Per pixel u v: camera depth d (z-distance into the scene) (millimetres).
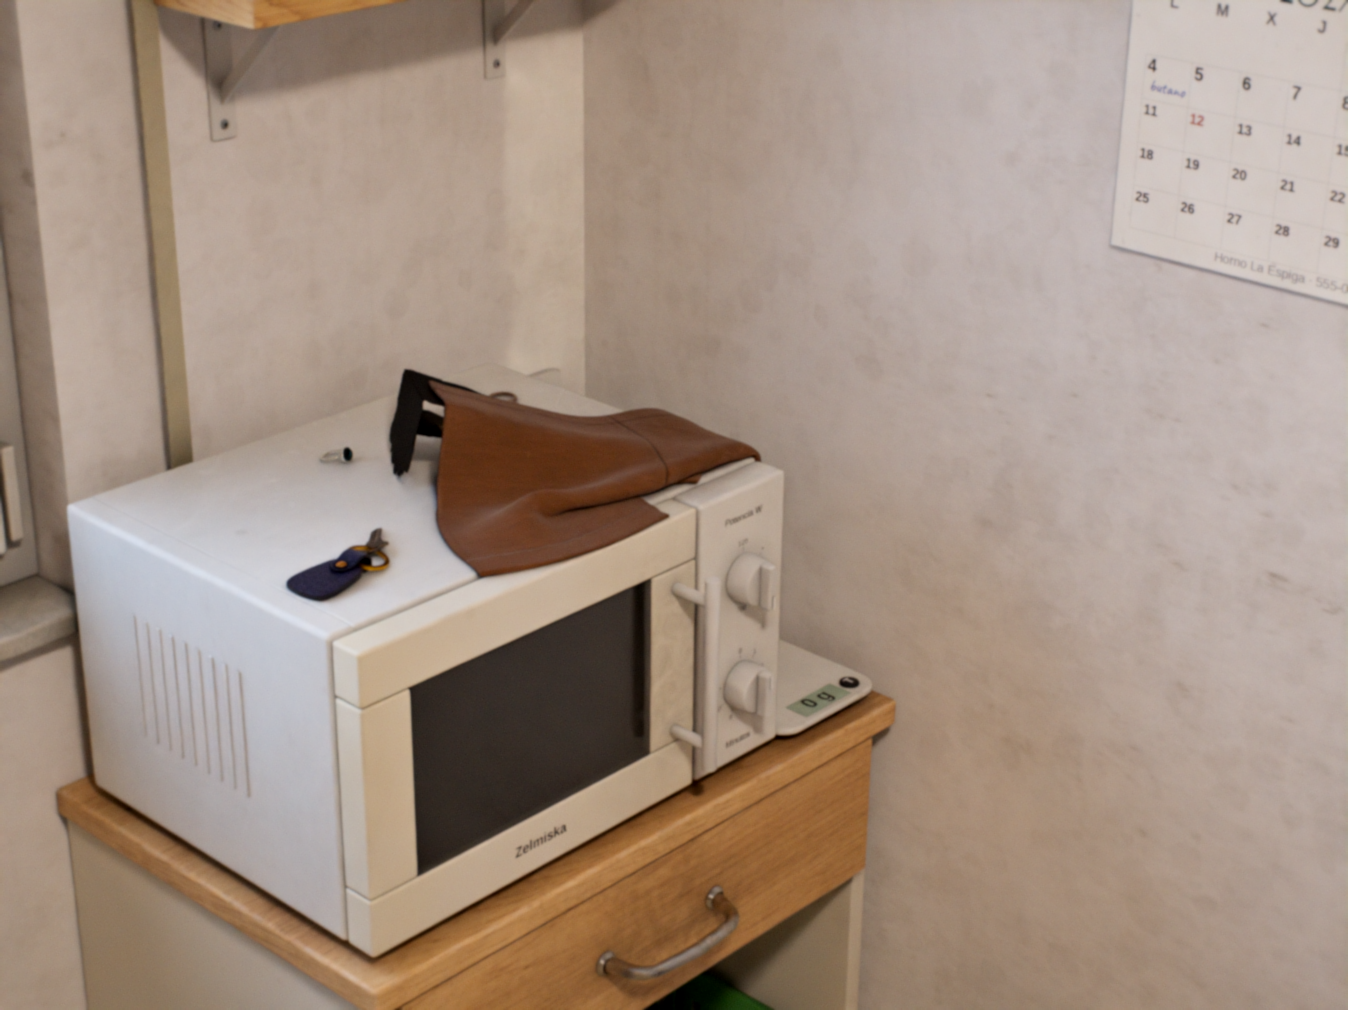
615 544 1703
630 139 2073
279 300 1905
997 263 1831
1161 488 1785
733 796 1880
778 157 1957
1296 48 1593
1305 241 1631
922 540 1972
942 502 1944
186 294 1833
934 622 1990
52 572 1858
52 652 1837
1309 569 1715
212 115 1797
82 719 1879
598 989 1826
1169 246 1709
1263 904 1835
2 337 1778
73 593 1844
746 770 1909
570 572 1674
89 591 1764
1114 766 1899
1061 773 1941
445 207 2012
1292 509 1710
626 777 1793
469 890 1693
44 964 1923
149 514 1736
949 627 1980
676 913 1875
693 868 1874
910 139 1855
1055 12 1726
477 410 1759
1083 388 1809
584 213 2143
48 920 1913
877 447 1976
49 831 1887
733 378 2072
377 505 1755
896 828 2096
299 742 1620
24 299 1762
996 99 1785
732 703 1854
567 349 2180
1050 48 1738
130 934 1872
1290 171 1623
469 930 1695
